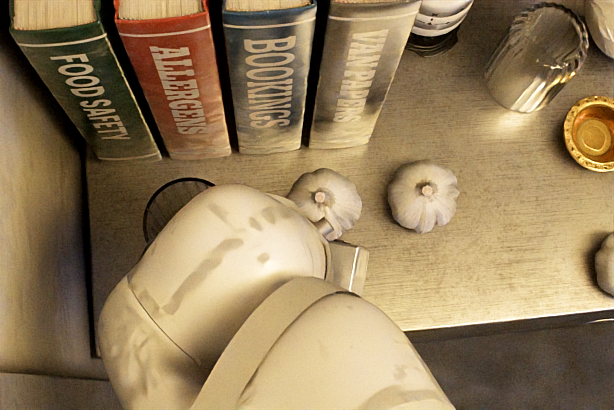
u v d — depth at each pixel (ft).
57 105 2.396
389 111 2.703
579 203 2.676
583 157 2.618
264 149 2.602
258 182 2.651
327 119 2.374
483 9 2.771
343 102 2.236
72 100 2.032
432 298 2.611
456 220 2.653
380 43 1.867
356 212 2.544
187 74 1.941
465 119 2.707
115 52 1.815
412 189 2.517
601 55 2.761
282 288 1.471
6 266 1.779
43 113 2.221
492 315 2.609
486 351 5.535
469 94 2.722
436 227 2.648
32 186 2.053
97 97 2.024
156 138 2.529
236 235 1.536
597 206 2.677
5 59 1.883
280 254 1.543
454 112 2.710
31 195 2.037
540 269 2.637
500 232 2.652
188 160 2.655
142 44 1.756
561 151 2.702
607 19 2.615
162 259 1.574
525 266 2.637
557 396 5.501
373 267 2.621
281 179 2.655
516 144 2.700
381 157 2.678
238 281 1.526
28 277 1.947
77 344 2.402
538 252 2.646
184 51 1.810
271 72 1.979
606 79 2.748
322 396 1.310
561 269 2.640
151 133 2.389
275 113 2.274
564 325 5.055
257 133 2.437
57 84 1.924
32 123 2.096
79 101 2.040
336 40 1.840
